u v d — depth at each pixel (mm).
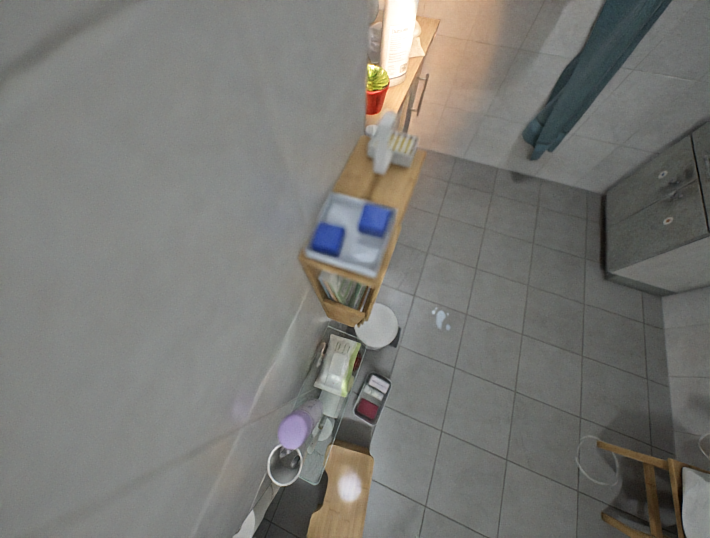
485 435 1142
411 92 955
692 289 1239
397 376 1248
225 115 131
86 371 108
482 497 1056
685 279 1201
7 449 90
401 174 338
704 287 1201
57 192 80
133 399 137
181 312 149
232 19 116
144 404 146
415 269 1472
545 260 1474
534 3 1044
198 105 115
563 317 1341
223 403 244
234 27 119
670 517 1017
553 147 1410
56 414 102
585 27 1050
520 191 1674
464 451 1121
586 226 1557
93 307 102
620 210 1406
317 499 1068
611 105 1239
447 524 1025
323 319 602
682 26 958
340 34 216
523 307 1368
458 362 1267
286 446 385
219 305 183
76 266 91
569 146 1472
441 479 1083
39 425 97
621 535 999
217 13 109
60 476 113
